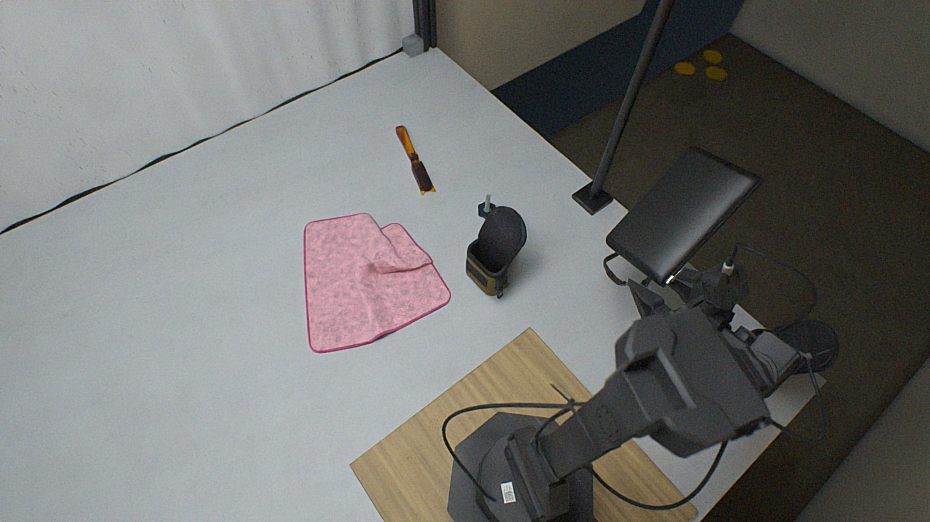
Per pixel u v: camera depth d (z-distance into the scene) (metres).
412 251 0.922
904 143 2.163
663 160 2.082
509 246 0.793
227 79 1.007
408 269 0.887
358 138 1.077
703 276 0.599
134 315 0.850
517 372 0.799
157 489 0.710
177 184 1.001
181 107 0.990
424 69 1.201
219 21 0.914
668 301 0.885
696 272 0.703
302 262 0.911
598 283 0.901
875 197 2.001
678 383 0.344
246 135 1.075
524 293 0.887
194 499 0.704
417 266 0.890
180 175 1.013
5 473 0.717
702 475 0.735
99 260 0.905
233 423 0.760
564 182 1.024
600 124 2.187
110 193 0.985
